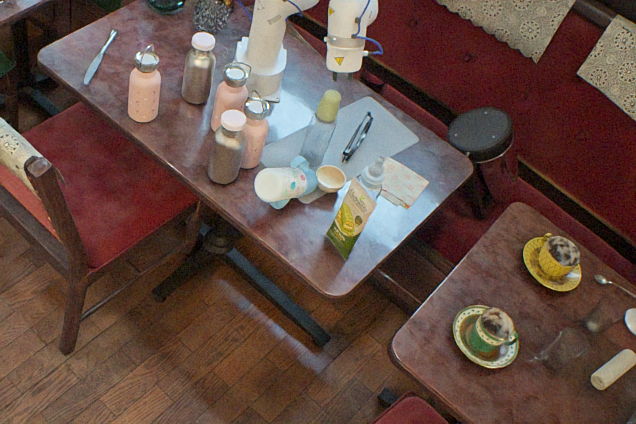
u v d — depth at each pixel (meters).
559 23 1.620
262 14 1.511
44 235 1.800
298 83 1.730
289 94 1.705
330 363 2.024
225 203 1.502
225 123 1.389
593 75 1.618
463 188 1.862
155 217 1.809
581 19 1.599
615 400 1.283
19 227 1.840
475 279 1.427
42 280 2.132
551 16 1.633
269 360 2.022
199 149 1.585
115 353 2.010
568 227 1.809
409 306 2.097
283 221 1.483
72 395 1.933
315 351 2.043
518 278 1.435
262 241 1.454
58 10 2.553
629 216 1.723
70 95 2.581
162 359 2.007
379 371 2.016
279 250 1.441
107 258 1.758
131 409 1.919
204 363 2.006
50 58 1.735
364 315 2.119
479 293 1.408
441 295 1.400
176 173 1.555
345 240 1.396
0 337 2.020
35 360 1.986
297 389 1.974
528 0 1.651
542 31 1.667
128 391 1.948
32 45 2.733
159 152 1.574
